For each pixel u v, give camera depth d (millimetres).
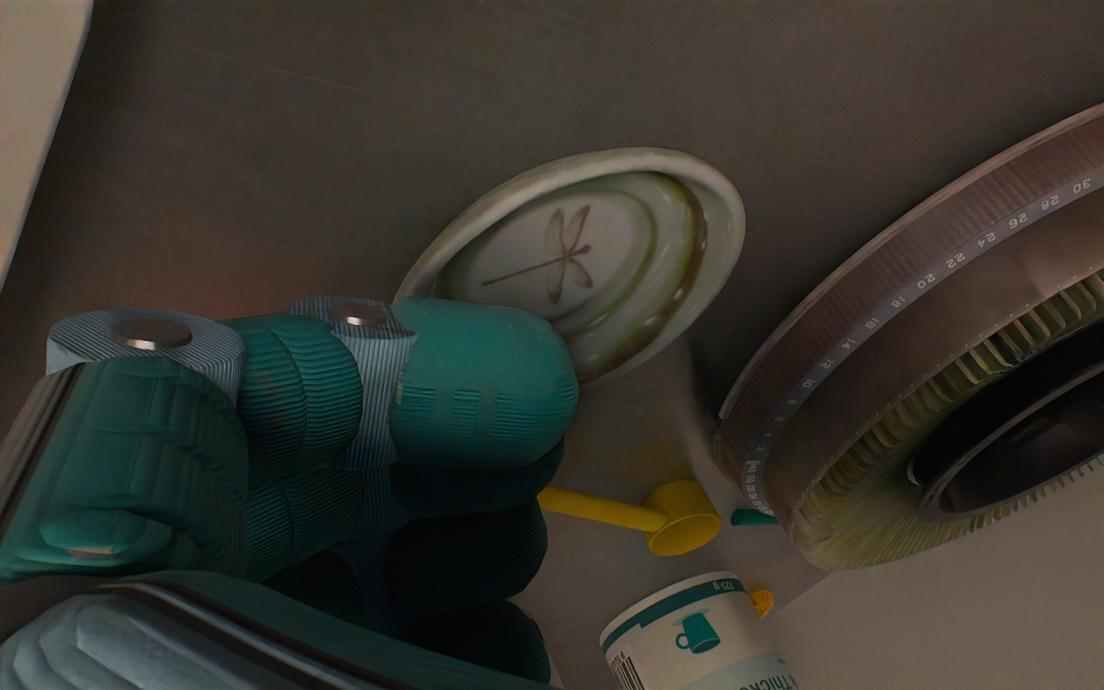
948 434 367
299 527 99
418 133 217
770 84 251
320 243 233
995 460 442
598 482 410
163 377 67
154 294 225
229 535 56
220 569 51
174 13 173
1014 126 313
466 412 90
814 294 333
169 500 52
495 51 207
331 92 199
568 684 661
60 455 54
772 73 248
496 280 257
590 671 656
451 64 206
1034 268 303
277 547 97
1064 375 341
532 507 125
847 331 327
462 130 222
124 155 192
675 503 430
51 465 53
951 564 659
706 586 568
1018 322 301
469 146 227
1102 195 305
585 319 285
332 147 211
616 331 289
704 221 258
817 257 331
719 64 237
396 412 88
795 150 278
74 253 207
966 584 651
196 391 68
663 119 245
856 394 332
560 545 450
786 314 355
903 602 683
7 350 221
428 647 123
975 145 313
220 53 183
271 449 78
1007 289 304
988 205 308
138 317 78
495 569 120
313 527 100
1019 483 438
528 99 222
